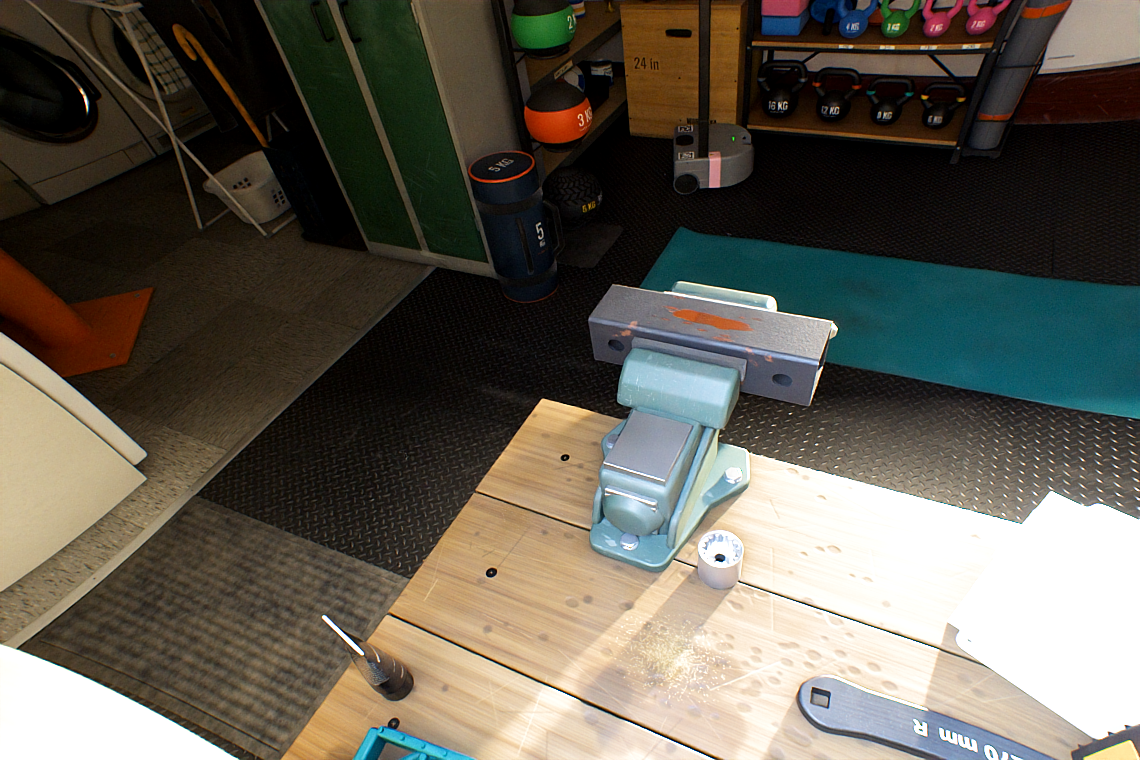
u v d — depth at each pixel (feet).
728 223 8.226
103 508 5.904
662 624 1.688
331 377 6.956
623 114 10.983
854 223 7.906
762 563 1.778
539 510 1.985
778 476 1.975
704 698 1.546
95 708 0.575
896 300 6.778
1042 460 5.216
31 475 5.359
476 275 8.040
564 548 1.881
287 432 6.432
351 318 7.683
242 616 5.004
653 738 1.495
